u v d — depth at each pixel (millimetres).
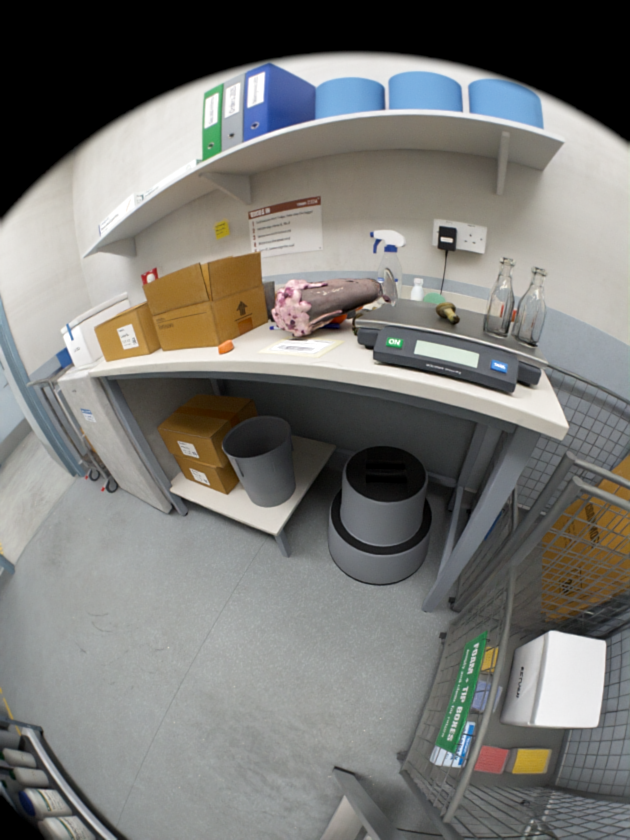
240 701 757
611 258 319
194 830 377
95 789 339
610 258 321
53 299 690
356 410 1133
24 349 666
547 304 544
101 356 696
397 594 1027
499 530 1077
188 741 628
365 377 360
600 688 461
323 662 865
